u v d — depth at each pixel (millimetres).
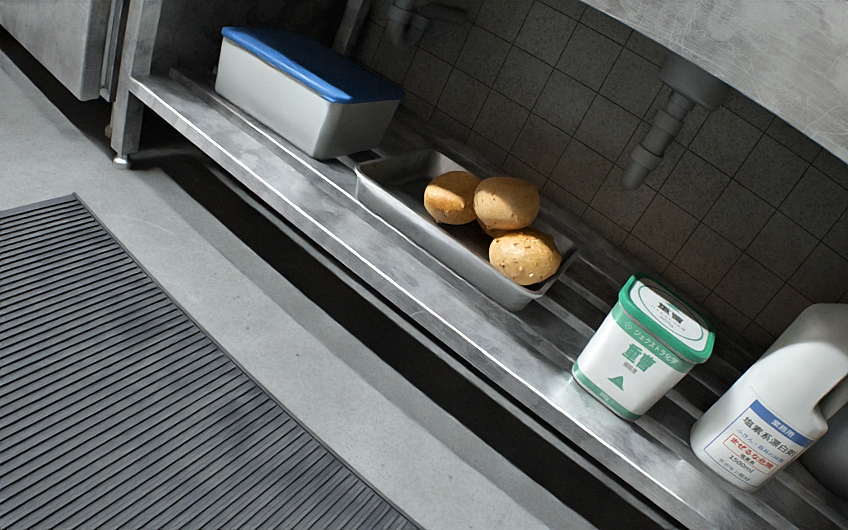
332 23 1130
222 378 599
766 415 497
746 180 868
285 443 564
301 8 1023
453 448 666
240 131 731
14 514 378
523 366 568
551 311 719
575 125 998
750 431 510
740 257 913
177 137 988
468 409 734
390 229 692
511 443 714
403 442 641
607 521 664
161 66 837
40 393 476
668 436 582
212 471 500
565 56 964
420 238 668
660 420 591
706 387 702
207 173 931
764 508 543
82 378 511
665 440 585
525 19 978
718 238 924
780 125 810
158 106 716
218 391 582
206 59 910
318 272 840
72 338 544
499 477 656
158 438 503
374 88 781
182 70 824
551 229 799
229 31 739
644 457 525
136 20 689
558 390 559
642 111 926
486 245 758
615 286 858
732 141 861
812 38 321
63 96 933
